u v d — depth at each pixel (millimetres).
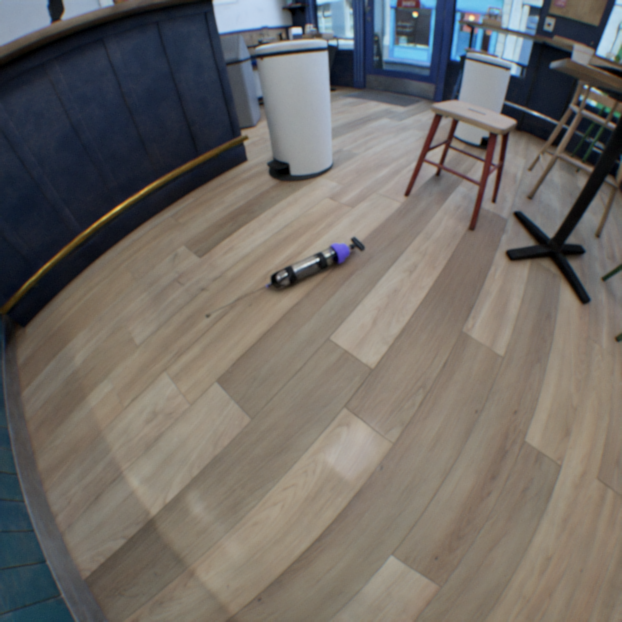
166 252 1075
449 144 1074
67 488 513
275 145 1227
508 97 1830
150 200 1209
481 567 357
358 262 925
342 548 443
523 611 257
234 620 341
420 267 888
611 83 242
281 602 372
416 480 514
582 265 829
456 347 700
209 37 874
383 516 476
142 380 725
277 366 723
